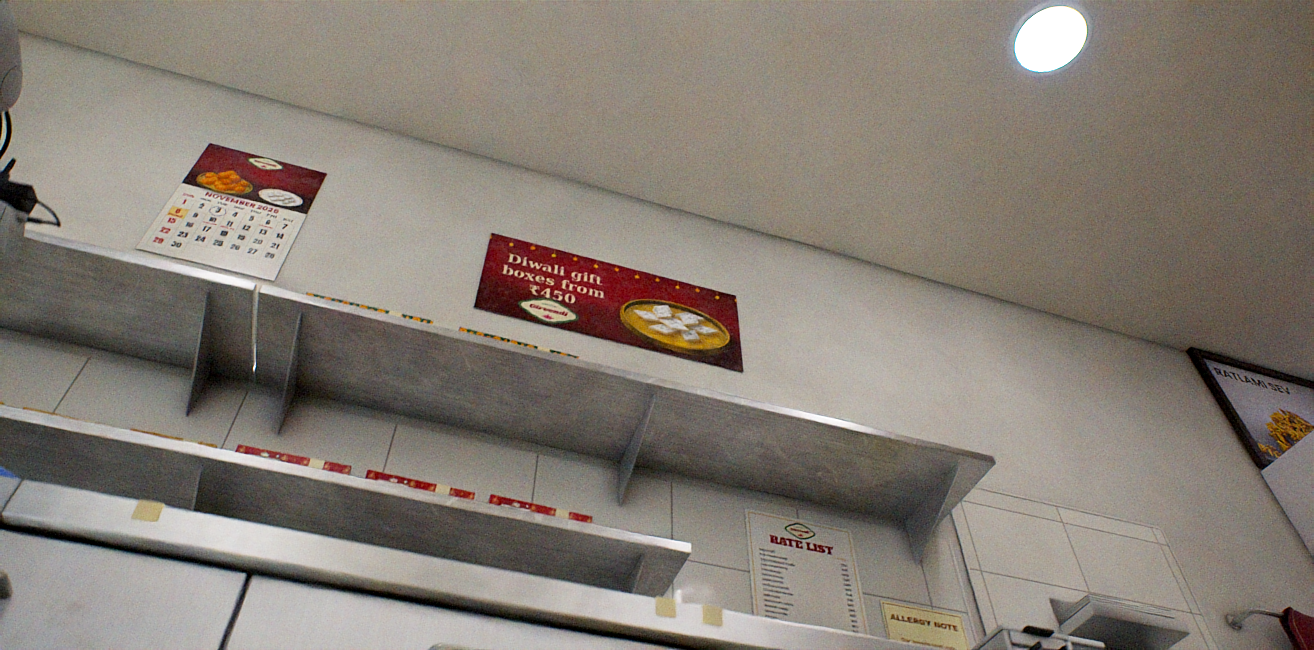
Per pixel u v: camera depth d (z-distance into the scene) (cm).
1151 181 266.8
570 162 265.0
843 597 189.0
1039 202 272.5
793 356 242.3
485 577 94.2
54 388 165.9
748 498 200.6
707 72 245.0
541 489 184.7
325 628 87.1
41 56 233.1
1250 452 278.6
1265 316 302.7
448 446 185.0
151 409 169.2
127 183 210.2
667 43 239.5
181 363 177.7
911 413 240.9
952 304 286.5
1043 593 208.1
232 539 88.4
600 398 183.2
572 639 94.5
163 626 82.4
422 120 255.9
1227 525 249.7
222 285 163.8
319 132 247.1
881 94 248.8
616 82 247.4
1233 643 216.9
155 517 87.4
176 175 217.3
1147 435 268.9
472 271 226.2
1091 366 286.6
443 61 243.6
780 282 265.0
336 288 207.4
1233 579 234.0
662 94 249.7
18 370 166.2
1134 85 245.7
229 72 246.1
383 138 254.3
